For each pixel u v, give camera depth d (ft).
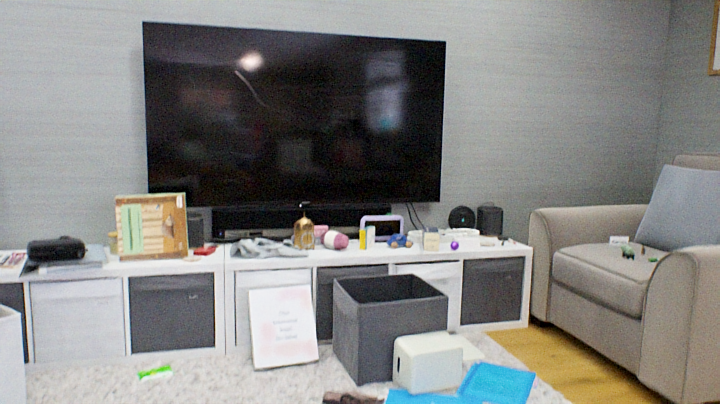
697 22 9.248
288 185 8.185
